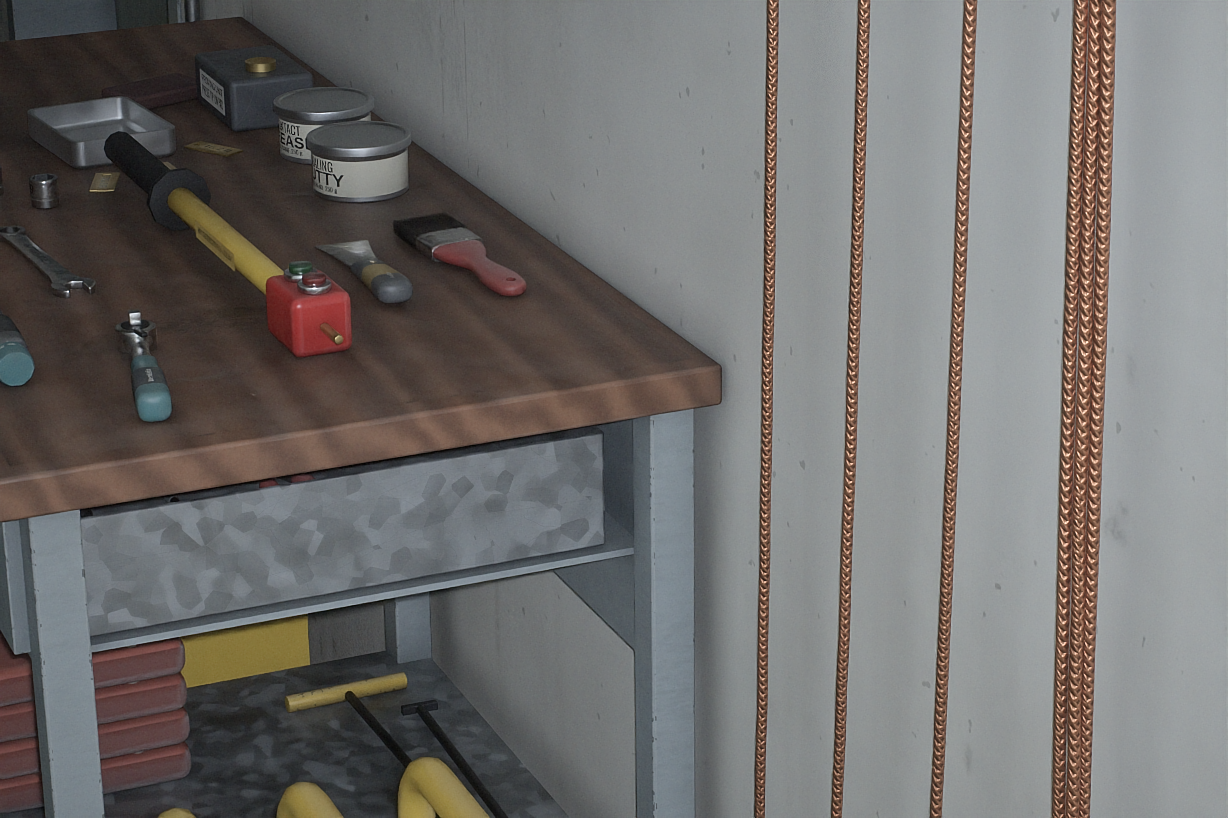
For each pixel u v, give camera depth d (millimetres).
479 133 2893
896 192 2109
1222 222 1738
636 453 2477
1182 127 1761
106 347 2481
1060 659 1877
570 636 2869
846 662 2192
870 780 2295
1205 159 1744
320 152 2851
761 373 2368
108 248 2736
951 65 2008
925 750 2199
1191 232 1769
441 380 2398
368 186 2855
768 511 2284
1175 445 1821
